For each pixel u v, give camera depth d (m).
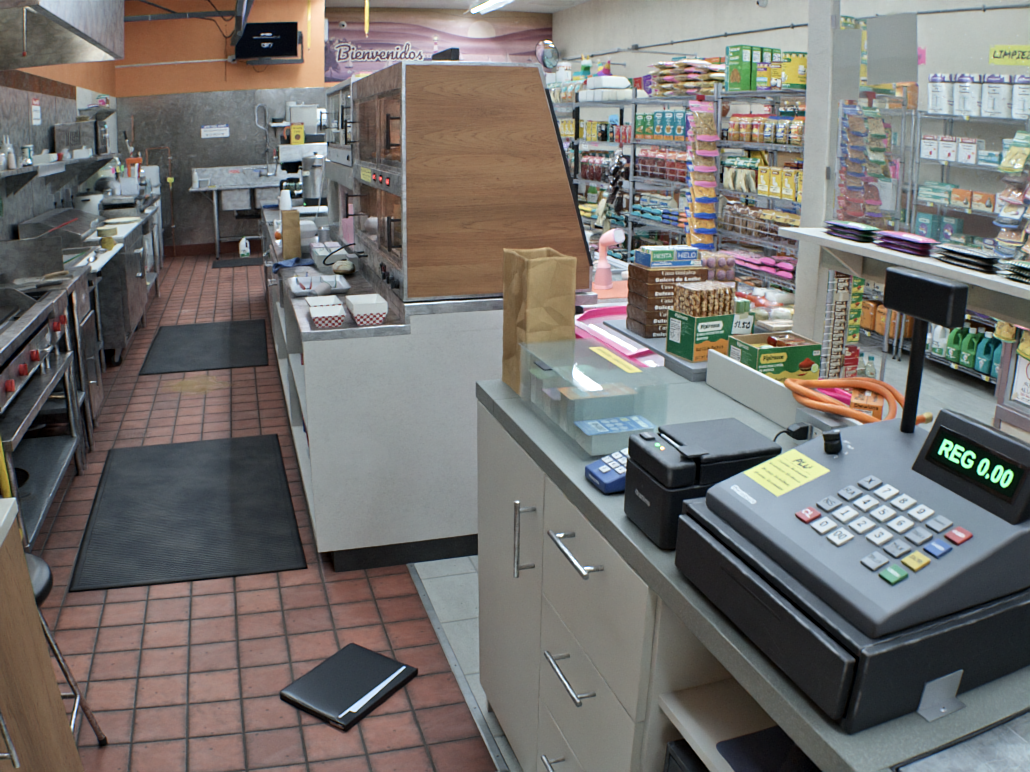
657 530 1.247
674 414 1.848
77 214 6.127
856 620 0.850
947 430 1.009
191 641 2.609
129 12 9.778
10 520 1.449
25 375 2.943
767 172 4.660
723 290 2.131
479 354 3.030
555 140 2.899
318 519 3.016
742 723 1.212
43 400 3.111
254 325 6.895
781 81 4.468
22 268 3.855
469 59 12.864
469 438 3.107
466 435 3.100
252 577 3.032
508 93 2.804
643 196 7.002
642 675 1.281
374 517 3.079
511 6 12.341
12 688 1.307
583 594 1.489
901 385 5.447
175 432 4.477
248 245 10.653
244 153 10.775
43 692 1.497
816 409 1.607
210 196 10.793
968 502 0.940
